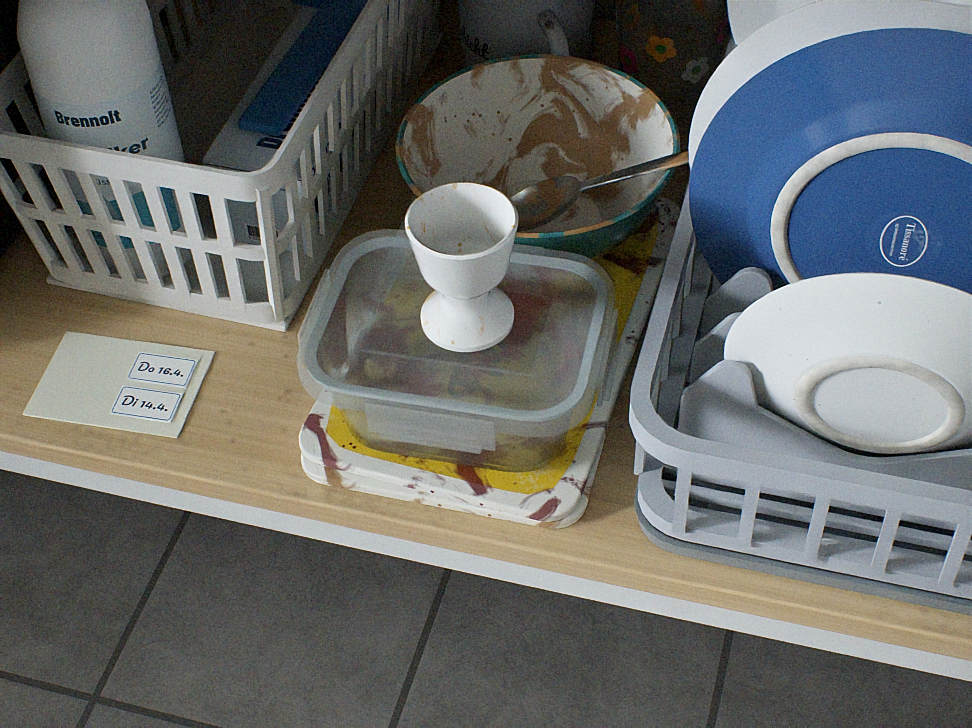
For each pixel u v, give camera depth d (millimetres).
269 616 846
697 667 815
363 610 847
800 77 629
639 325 780
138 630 842
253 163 801
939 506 608
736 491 717
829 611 674
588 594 720
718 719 793
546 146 847
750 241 695
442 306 685
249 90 844
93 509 901
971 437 651
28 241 857
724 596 686
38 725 804
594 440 730
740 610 691
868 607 674
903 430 650
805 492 625
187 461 744
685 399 676
